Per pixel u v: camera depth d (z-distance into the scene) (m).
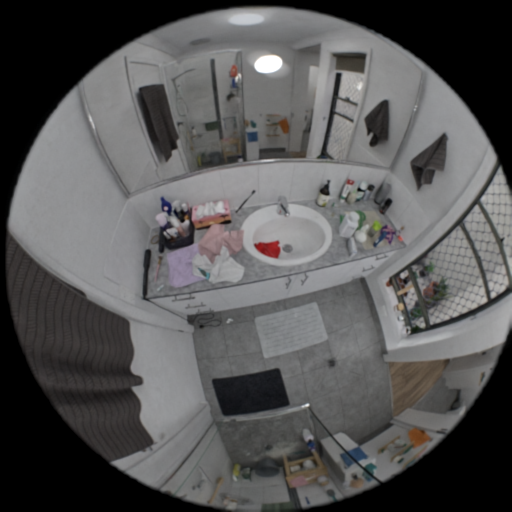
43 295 0.116
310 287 1.249
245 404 1.031
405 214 0.840
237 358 1.252
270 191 0.944
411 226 0.809
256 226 0.921
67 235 0.267
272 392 1.094
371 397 0.958
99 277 0.440
